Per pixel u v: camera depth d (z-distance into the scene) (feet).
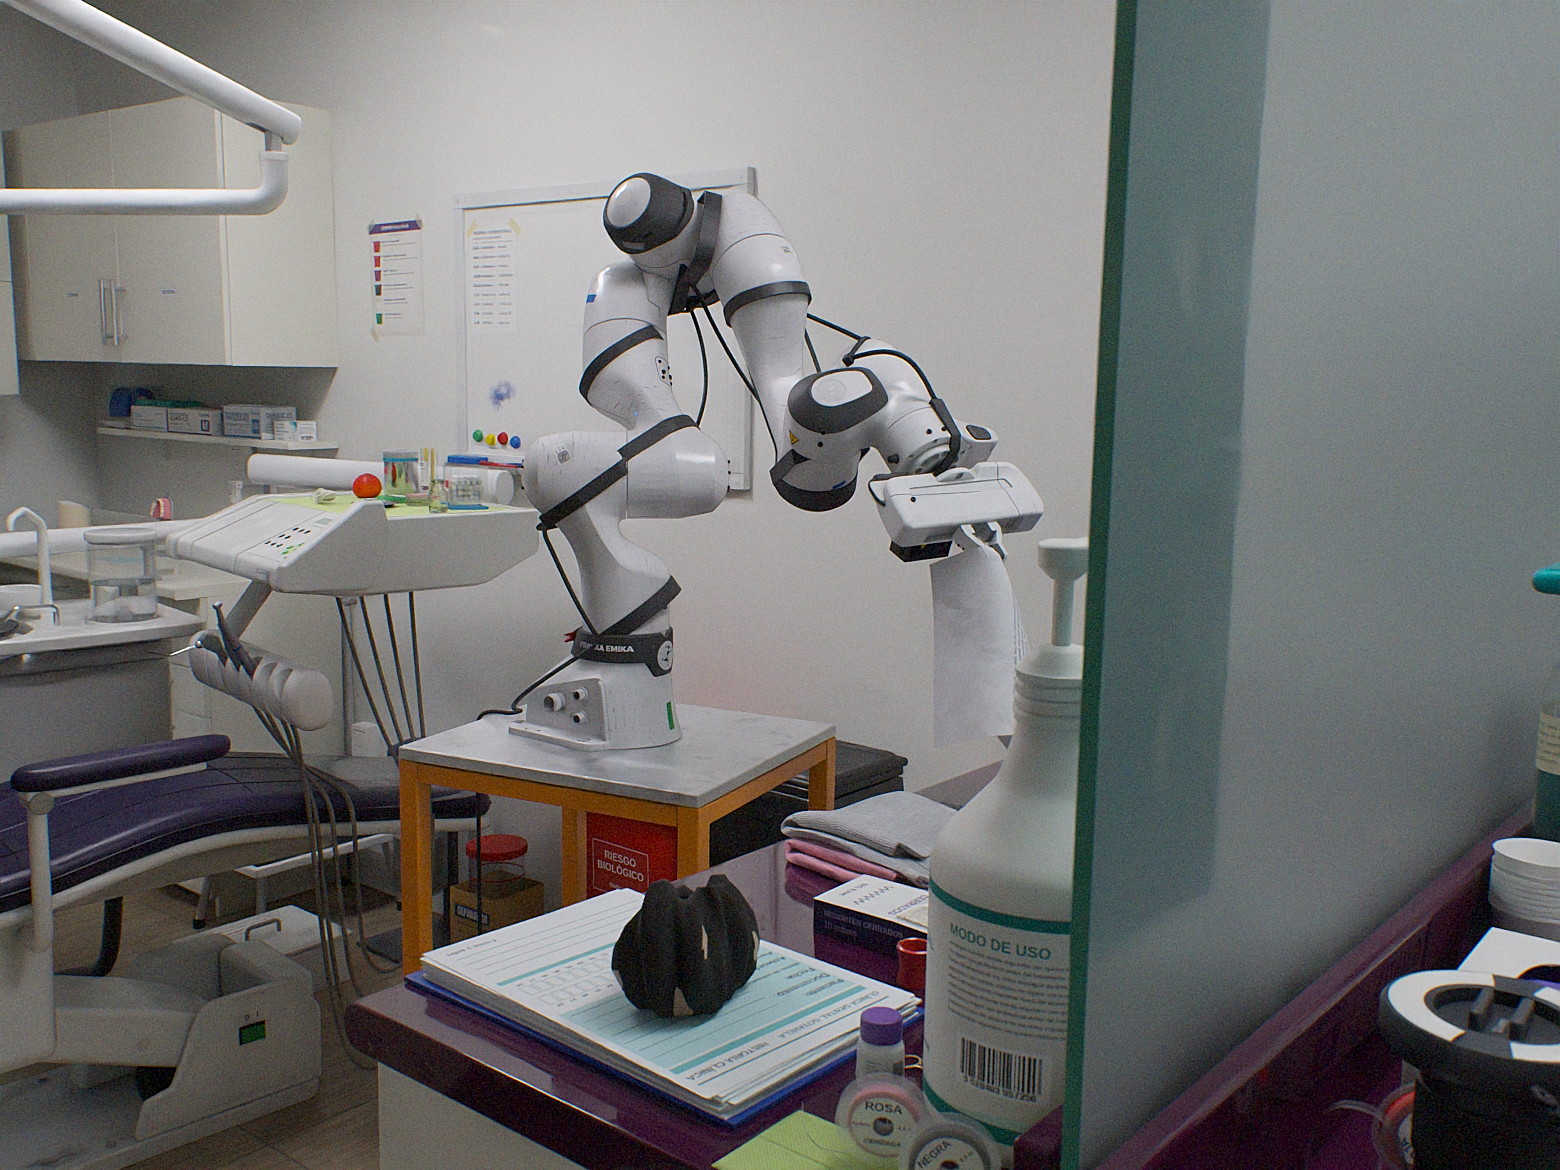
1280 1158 2.923
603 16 10.290
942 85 8.606
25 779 7.418
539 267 10.921
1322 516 2.981
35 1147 8.601
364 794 9.173
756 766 5.742
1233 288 2.527
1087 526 8.297
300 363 12.451
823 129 9.184
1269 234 2.619
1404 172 3.128
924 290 8.829
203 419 13.316
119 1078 9.416
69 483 15.473
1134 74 2.172
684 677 10.455
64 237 13.436
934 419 5.422
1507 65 3.609
